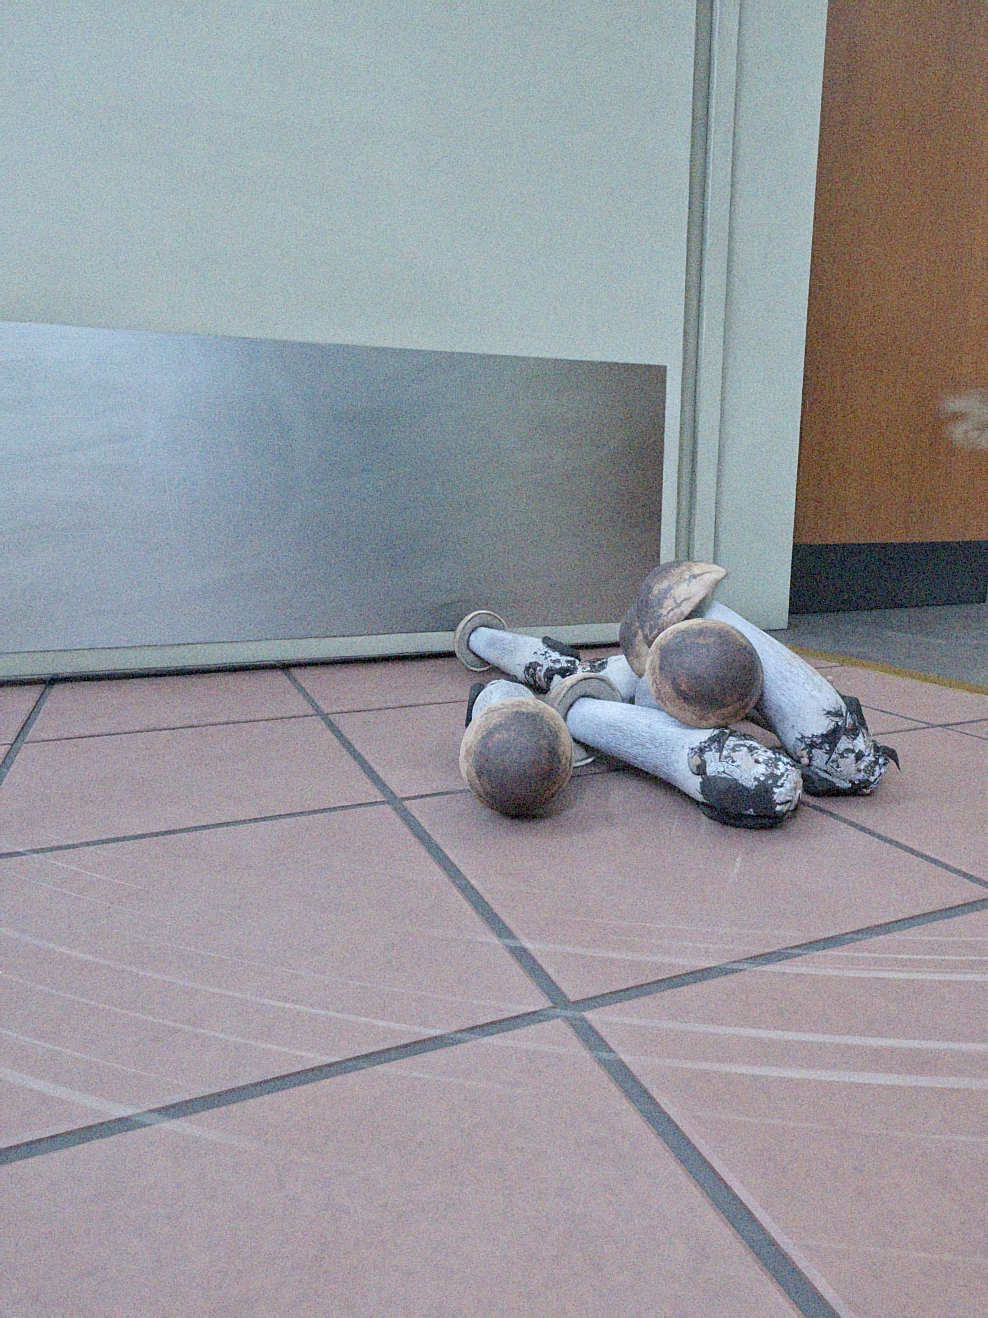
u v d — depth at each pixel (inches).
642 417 34.32
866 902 12.82
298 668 31.29
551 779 15.47
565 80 31.11
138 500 28.49
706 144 35.37
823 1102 8.53
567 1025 9.78
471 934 11.84
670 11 32.03
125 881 13.56
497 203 31.00
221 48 27.24
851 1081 8.84
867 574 48.76
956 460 50.03
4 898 13.00
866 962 11.14
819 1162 7.75
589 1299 6.42
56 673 28.57
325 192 28.96
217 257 28.16
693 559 38.05
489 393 32.00
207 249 28.02
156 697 26.57
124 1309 6.35
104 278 27.16
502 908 12.61
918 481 49.13
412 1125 8.19
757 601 40.36
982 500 51.40
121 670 30.93
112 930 11.99
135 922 12.22
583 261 32.46
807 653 34.16
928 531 50.08
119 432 27.97
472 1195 7.37
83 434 27.63
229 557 29.78
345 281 29.64
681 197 33.40
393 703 25.72
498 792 15.46
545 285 32.11
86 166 26.51
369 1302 6.39
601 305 33.00
